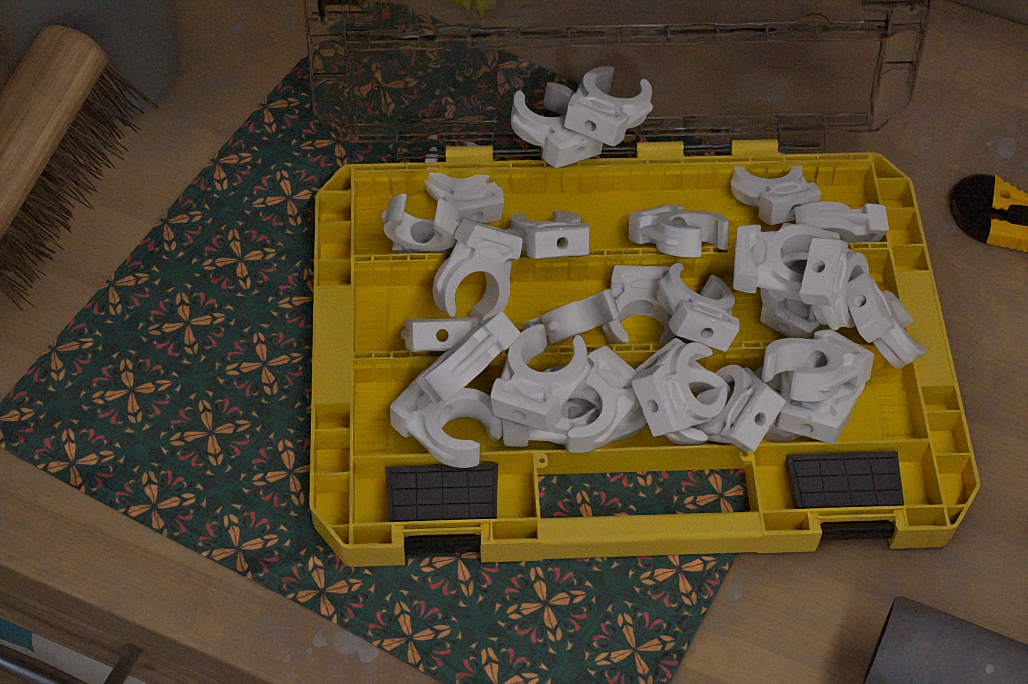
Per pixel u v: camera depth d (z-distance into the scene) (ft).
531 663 2.884
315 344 3.134
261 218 3.398
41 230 3.378
